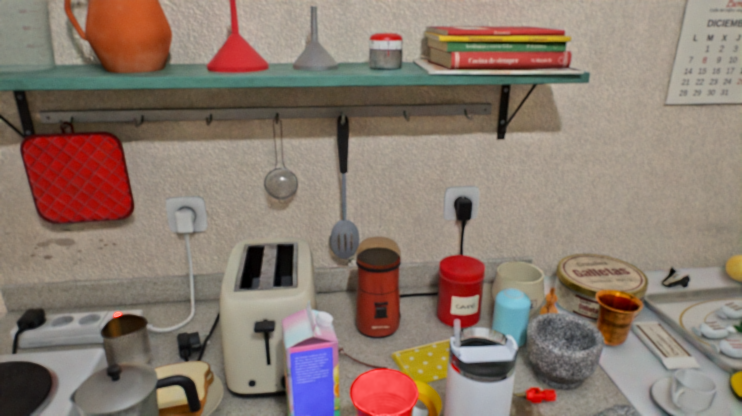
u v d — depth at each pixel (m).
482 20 1.070
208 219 1.154
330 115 1.091
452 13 1.058
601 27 1.107
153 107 1.052
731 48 1.151
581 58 1.126
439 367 0.968
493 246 1.273
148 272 1.183
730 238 1.354
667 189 1.275
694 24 1.120
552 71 0.908
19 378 0.820
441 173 1.184
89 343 1.033
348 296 1.208
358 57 1.066
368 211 1.196
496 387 0.634
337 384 0.740
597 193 1.255
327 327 0.731
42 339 1.016
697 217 1.317
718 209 1.316
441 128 1.145
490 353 0.665
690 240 1.340
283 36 1.033
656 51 1.142
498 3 1.062
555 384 0.919
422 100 1.116
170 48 1.015
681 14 1.118
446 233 1.243
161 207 1.131
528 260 1.259
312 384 0.728
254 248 1.022
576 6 1.084
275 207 1.164
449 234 1.245
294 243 1.027
